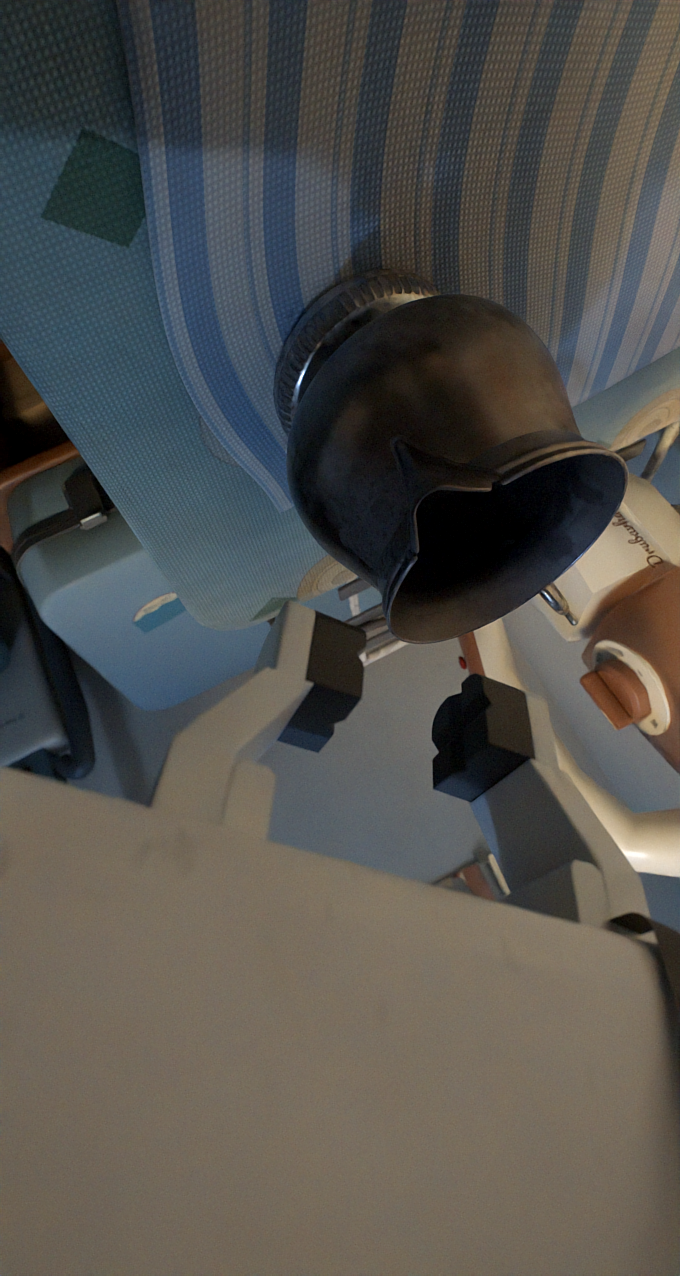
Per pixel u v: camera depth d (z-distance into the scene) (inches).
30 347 5.51
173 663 31.92
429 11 4.68
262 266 5.78
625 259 7.85
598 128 6.16
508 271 7.17
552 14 5.07
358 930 2.33
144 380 6.29
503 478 4.80
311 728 3.87
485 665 13.84
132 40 4.05
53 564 24.03
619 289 8.27
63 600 24.15
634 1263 2.03
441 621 7.07
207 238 5.34
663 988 2.77
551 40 5.25
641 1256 2.05
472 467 4.97
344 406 5.40
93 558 24.03
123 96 4.35
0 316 5.22
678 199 7.41
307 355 6.33
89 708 42.49
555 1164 2.12
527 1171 2.07
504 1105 2.17
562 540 6.82
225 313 6.00
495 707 4.05
